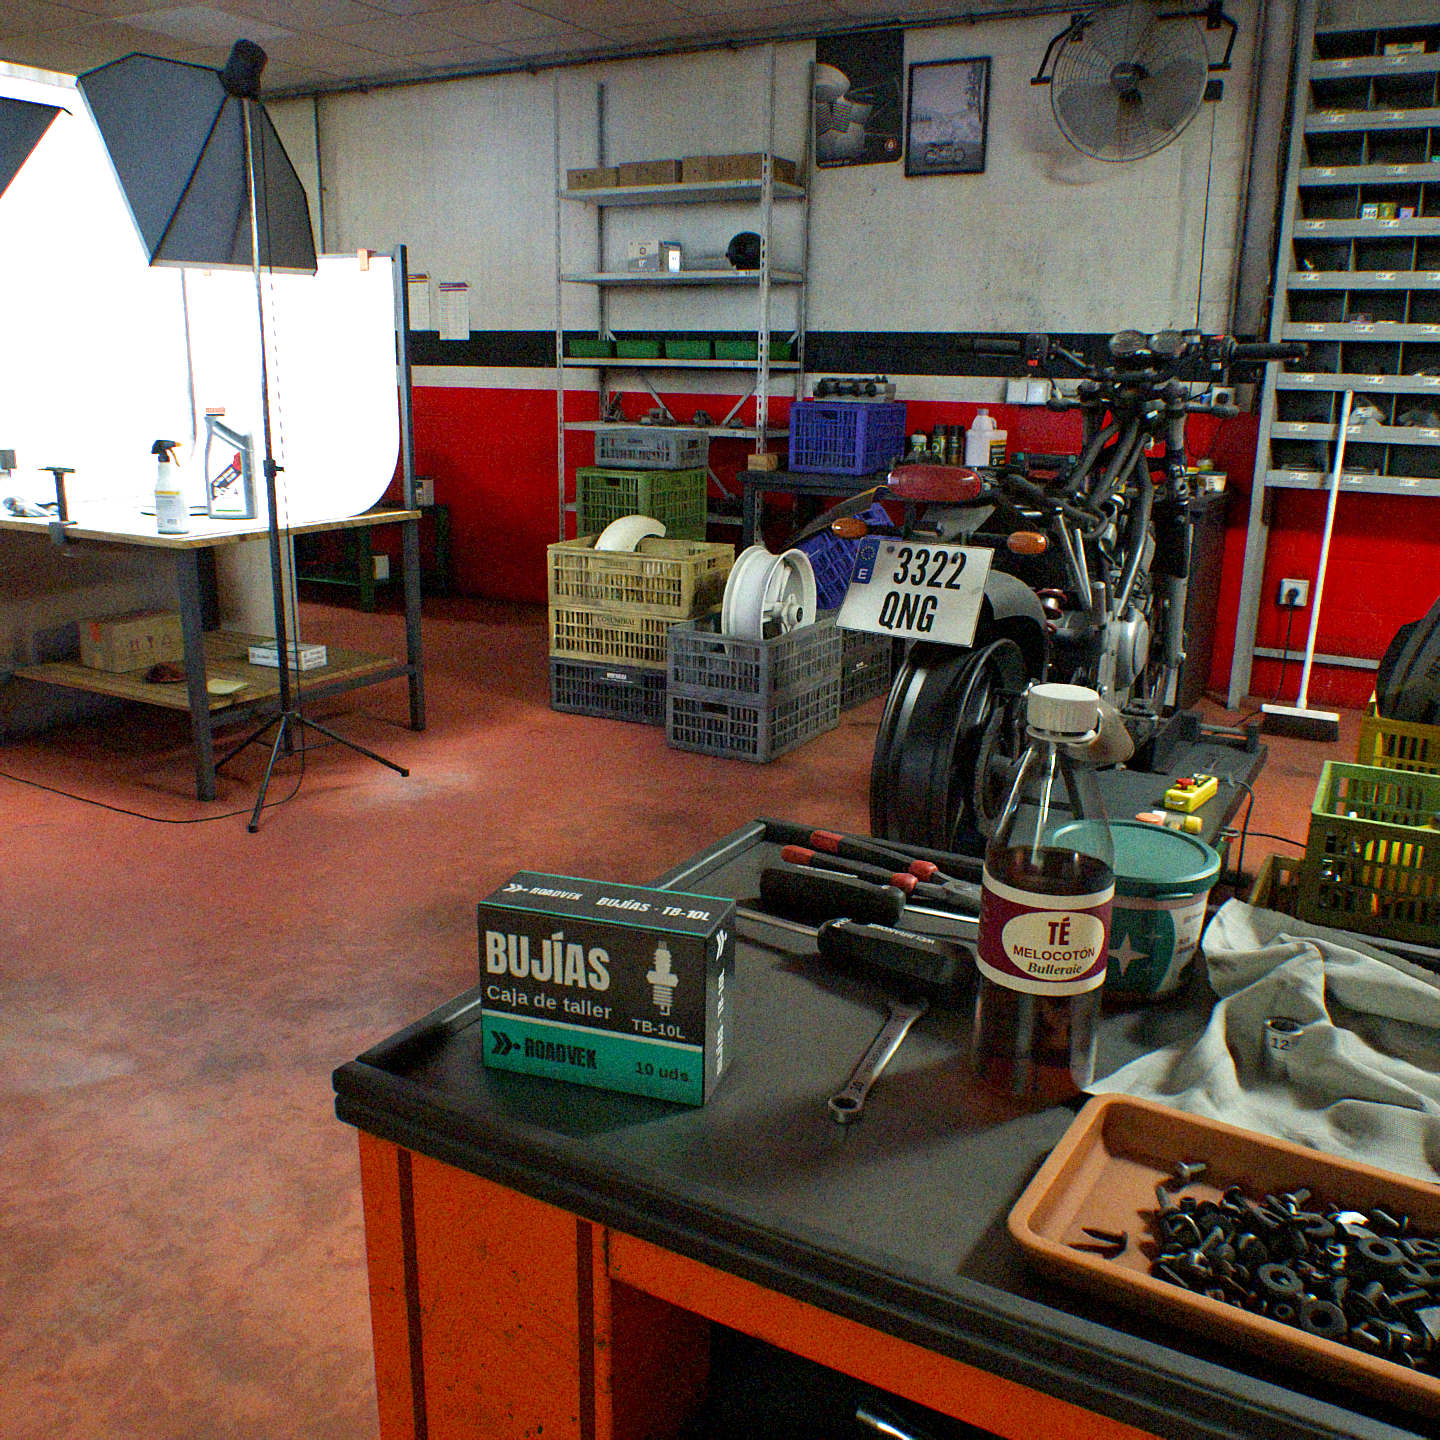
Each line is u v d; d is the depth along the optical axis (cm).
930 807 212.4
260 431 483.0
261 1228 202.0
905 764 214.6
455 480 736.6
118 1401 167.2
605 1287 60.0
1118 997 76.3
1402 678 285.4
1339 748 476.3
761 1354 75.7
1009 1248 54.8
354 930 309.4
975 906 88.7
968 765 227.6
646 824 384.7
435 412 733.1
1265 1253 52.1
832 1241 53.2
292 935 305.9
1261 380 501.2
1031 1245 51.7
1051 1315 49.1
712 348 603.0
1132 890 73.5
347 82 713.5
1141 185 529.1
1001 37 542.9
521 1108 64.5
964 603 198.0
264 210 369.9
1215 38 504.2
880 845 98.0
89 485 469.6
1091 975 64.3
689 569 469.2
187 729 473.7
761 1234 54.0
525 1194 61.2
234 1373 172.6
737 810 398.3
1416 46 450.2
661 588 476.0
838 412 552.4
